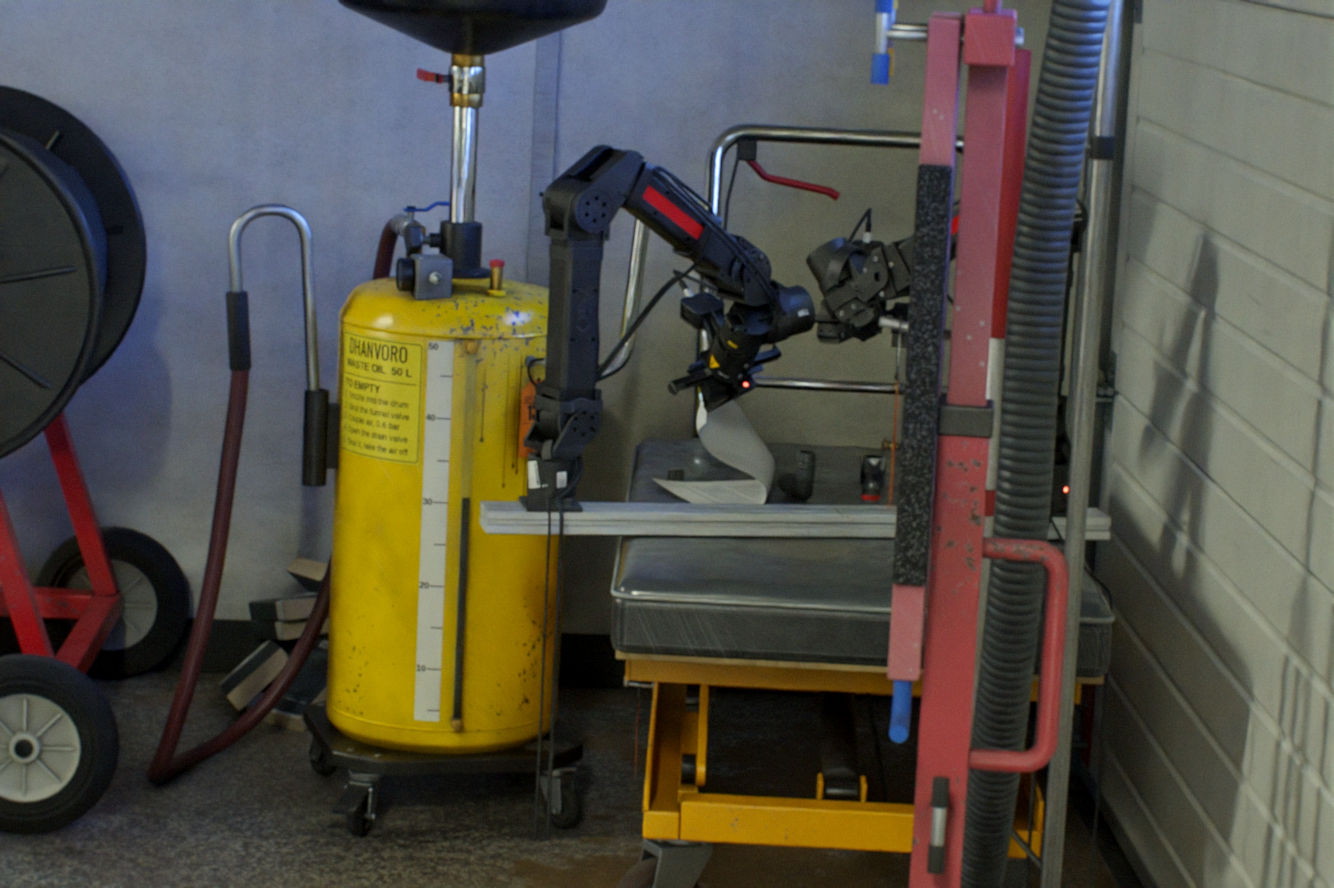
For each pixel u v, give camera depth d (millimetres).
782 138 4843
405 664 4506
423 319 4435
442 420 4445
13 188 4560
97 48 5202
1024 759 2720
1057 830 3468
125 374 5289
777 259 5298
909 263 4225
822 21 5238
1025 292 3038
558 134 5252
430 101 5236
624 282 5295
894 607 2644
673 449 4664
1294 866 3583
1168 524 4378
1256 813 3778
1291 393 3694
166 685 5272
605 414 5329
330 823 4570
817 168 5276
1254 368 3890
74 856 4364
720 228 4005
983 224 2645
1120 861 4576
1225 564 4004
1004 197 3485
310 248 4507
